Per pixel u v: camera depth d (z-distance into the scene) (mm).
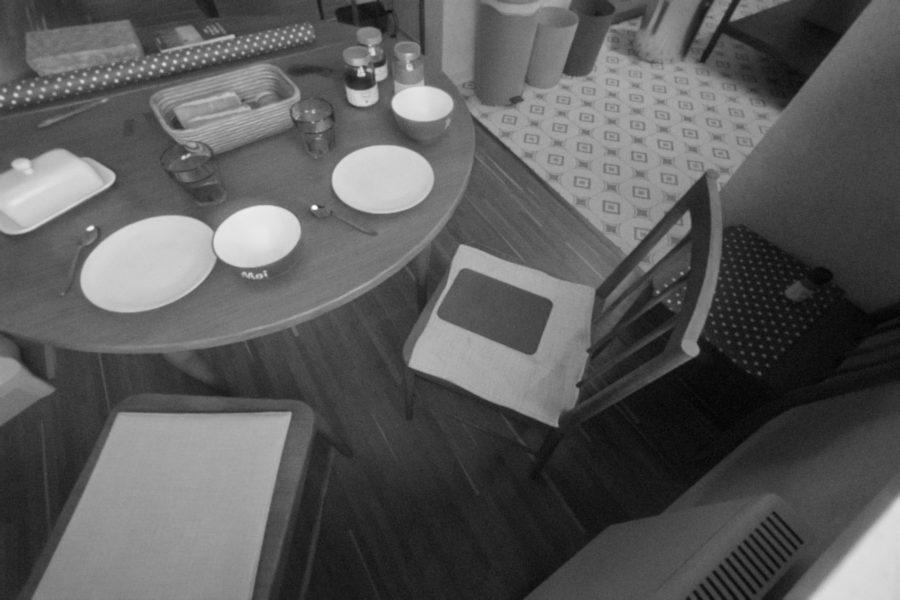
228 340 619
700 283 578
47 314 620
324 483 997
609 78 2521
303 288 664
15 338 1406
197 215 744
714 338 978
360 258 704
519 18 1934
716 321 1005
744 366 939
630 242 1765
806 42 2360
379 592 1051
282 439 792
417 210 774
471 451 1252
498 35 2005
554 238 1762
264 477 745
